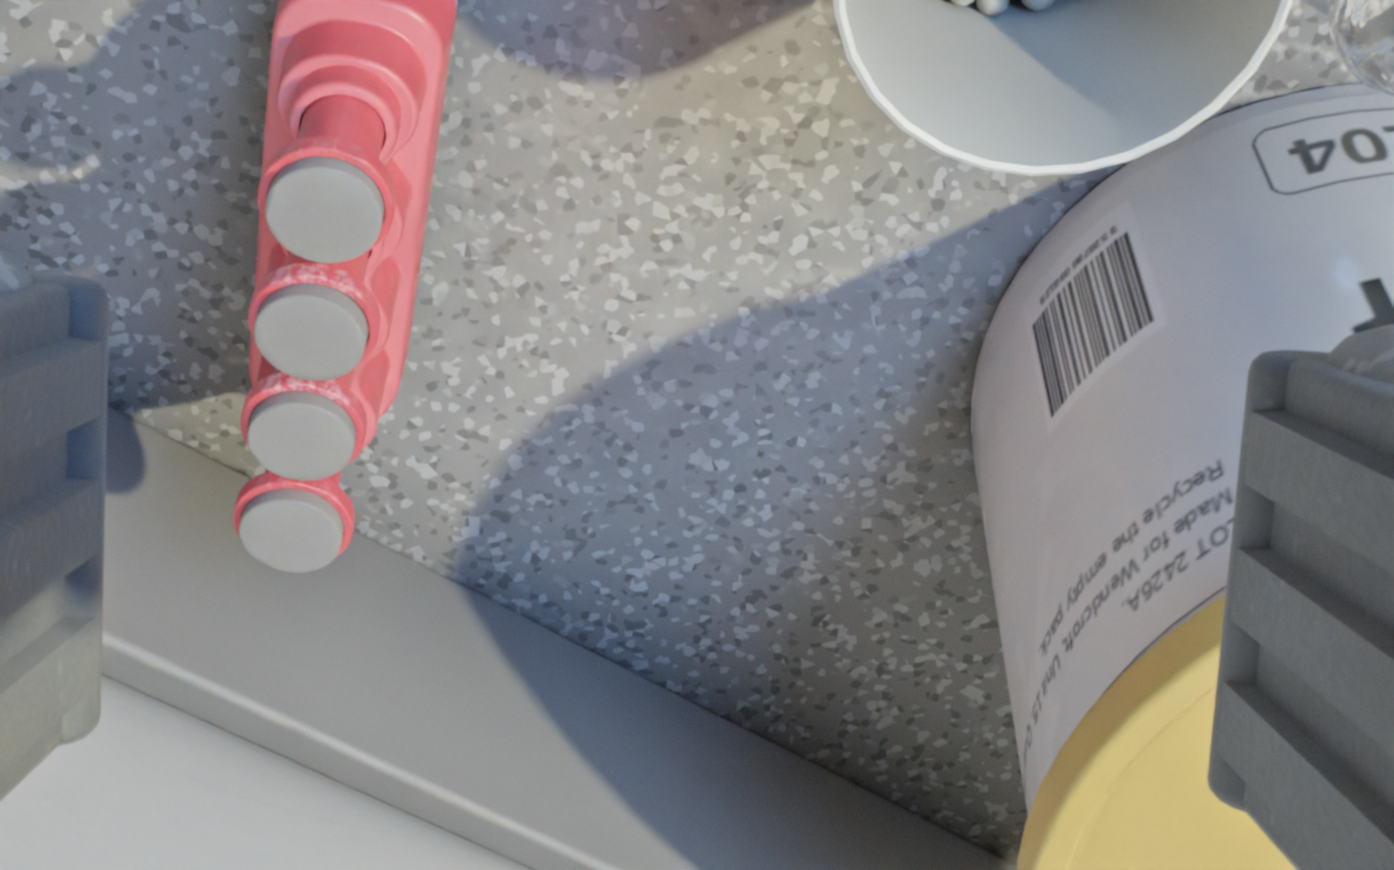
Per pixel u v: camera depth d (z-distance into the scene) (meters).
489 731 0.433
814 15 0.378
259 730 0.401
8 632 0.063
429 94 0.345
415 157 0.353
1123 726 0.308
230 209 0.400
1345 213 0.356
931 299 0.417
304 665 0.412
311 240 0.316
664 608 0.466
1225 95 0.296
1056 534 0.357
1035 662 0.353
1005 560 0.382
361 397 0.376
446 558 0.456
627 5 0.376
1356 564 0.061
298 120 0.330
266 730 0.401
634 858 0.435
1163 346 0.355
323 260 0.319
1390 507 0.057
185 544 0.414
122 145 0.391
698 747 0.473
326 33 0.333
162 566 0.406
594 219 0.404
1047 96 0.316
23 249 0.405
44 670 0.065
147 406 0.429
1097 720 0.314
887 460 0.442
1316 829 0.061
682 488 0.445
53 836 0.364
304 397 0.339
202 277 0.410
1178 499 0.329
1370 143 0.371
